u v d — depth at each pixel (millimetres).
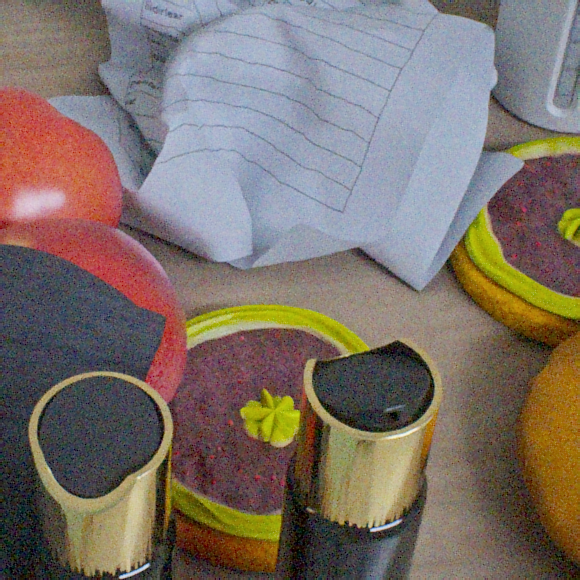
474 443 485
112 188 487
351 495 339
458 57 520
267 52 532
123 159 528
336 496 341
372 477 334
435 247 521
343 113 520
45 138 474
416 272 521
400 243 523
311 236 512
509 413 493
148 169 545
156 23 567
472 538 463
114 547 329
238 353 488
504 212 534
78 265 423
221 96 535
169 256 531
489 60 539
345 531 349
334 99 521
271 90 537
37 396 398
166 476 326
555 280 514
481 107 534
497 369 505
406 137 515
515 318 511
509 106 581
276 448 466
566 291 510
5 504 378
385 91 517
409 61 522
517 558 459
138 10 569
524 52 562
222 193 519
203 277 525
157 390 438
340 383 336
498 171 534
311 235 511
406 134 515
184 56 522
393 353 346
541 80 564
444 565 456
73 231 434
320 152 527
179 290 521
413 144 514
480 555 459
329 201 529
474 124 529
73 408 326
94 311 411
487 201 527
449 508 469
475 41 539
